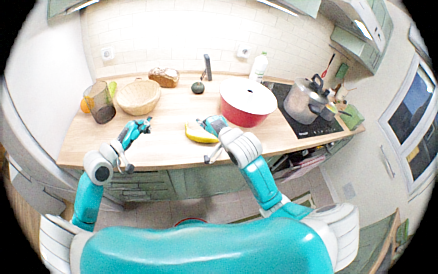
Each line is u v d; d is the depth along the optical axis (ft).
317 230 0.261
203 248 0.180
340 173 4.176
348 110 2.659
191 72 2.730
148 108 1.688
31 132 0.487
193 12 1.797
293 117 2.301
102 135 1.432
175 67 2.565
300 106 2.107
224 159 1.587
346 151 3.982
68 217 1.961
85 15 1.032
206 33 2.165
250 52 2.643
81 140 1.284
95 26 1.314
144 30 1.803
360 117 2.331
